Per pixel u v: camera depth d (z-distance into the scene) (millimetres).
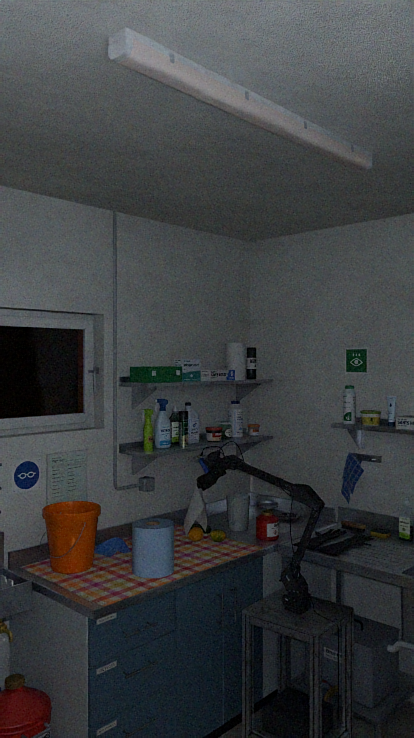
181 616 2681
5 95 1807
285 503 3800
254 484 4006
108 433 3179
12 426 2834
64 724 2448
